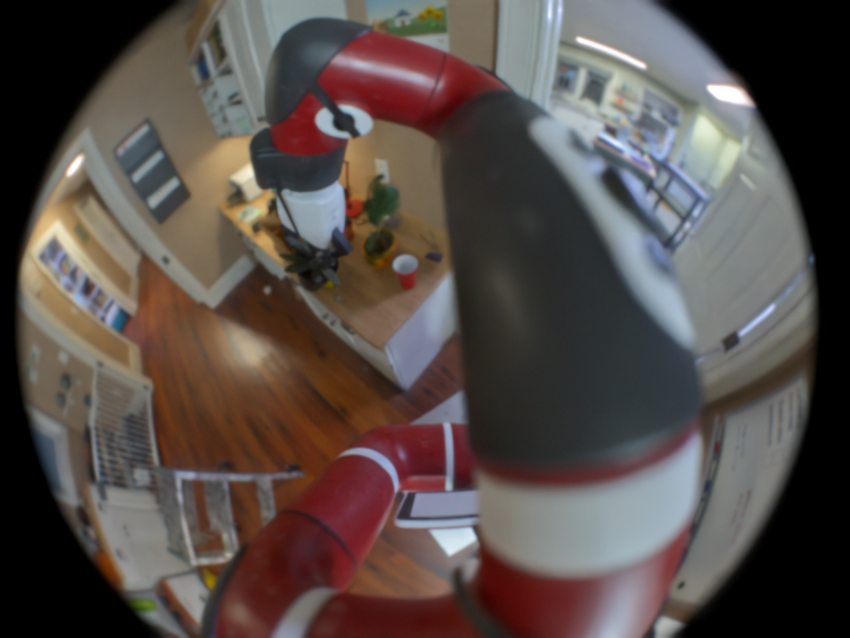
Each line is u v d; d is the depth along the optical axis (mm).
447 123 106
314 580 78
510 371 55
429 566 896
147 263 2533
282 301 1789
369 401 1391
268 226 821
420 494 301
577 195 52
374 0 242
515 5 156
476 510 205
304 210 256
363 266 895
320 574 95
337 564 115
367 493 212
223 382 1461
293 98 109
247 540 903
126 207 661
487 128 80
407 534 1004
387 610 55
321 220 266
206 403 1375
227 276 1801
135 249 2624
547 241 53
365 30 80
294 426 1318
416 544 972
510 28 223
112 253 1625
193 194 1135
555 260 51
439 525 178
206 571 635
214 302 1797
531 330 52
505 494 51
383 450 339
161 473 472
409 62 104
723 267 446
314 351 1564
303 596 56
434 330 1156
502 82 114
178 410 1329
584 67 2138
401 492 1129
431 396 1392
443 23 281
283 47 70
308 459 1220
